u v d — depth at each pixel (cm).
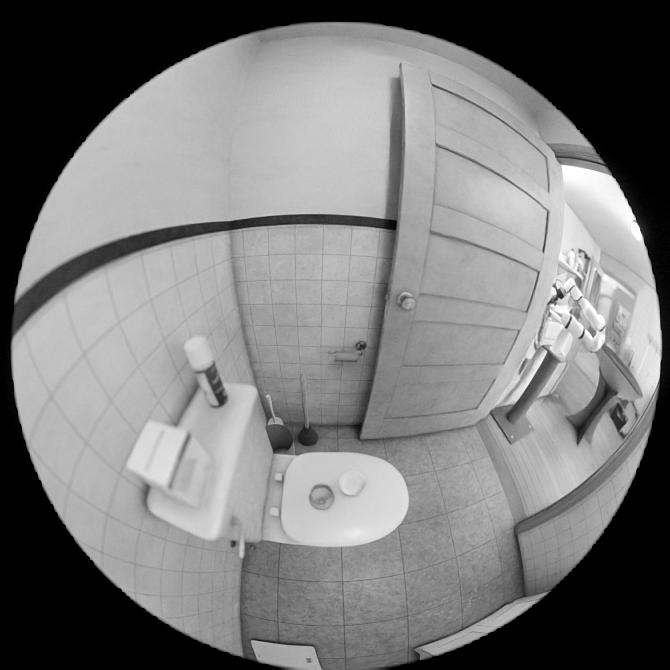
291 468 64.8
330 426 132.2
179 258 39.9
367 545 66.2
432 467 104.0
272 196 59.4
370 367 105.2
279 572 50.0
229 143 41.5
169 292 38.5
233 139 42.1
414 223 55.8
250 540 35.8
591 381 153.6
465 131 32.0
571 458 71.7
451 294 71.3
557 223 44.1
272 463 69.7
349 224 66.7
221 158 41.9
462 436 121.7
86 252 10.9
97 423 15.2
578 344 104.2
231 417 44.8
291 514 49.6
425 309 73.8
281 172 54.1
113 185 10.3
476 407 116.4
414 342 83.4
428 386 99.4
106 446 15.9
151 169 17.8
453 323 77.8
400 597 36.5
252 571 47.3
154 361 34.4
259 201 60.0
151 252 29.0
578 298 58.2
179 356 44.6
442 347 85.6
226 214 59.2
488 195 47.0
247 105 31.9
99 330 17.8
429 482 95.5
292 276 78.1
